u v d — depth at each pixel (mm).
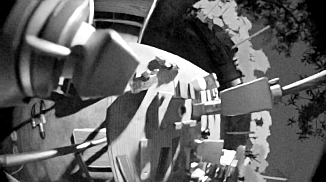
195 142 225
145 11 285
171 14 1129
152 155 165
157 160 165
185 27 3044
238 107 62
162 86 230
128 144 148
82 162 168
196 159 220
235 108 66
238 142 2568
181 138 218
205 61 2473
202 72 382
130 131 160
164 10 1043
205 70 2189
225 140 2169
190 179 188
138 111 181
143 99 194
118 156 124
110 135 135
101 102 757
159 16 1221
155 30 1587
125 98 174
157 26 1517
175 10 991
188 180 182
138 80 146
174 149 193
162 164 164
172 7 916
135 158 143
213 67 2841
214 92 358
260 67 4994
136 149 153
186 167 178
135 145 155
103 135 574
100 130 575
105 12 957
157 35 1544
